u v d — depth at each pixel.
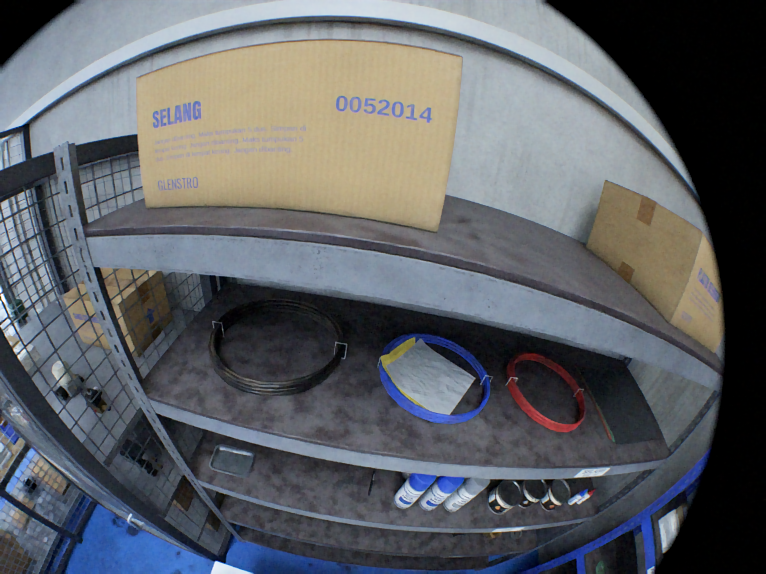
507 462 0.444
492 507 0.718
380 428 0.517
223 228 0.281
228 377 0.563
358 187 0.292
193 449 0.994
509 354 0.699
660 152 0.216
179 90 0.245
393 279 0.278
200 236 0.291
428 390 0.589
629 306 0.232
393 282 0.280
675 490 0.259
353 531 1.086
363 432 0.509
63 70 0.433
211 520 1.327
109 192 0.783
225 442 0.926
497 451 0.466
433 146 0.239
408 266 0.266
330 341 0.708
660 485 0.490
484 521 0.697
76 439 0.416
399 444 0.489
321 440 0.494
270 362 0.642
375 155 0.264
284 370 0.625
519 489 0.698
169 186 0.339
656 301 0.253
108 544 1.293
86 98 0.538
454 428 0.514
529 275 0.237
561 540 1.100
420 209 0.288
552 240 0.425
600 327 0.235
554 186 0.500
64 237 0.946
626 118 0.235
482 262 0.244
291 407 0.548
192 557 1.368
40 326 0.892
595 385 0.589
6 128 0.558
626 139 0.293
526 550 0.907
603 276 0.312
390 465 0.499
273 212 0.321
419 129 0.232
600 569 0.488
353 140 0.259
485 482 0.622
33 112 0.508
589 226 0.517
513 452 0.460
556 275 0.255
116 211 0.385
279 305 0.777
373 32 0.386
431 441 0.493
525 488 0.703
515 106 0.411
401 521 0.729
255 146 0.286
